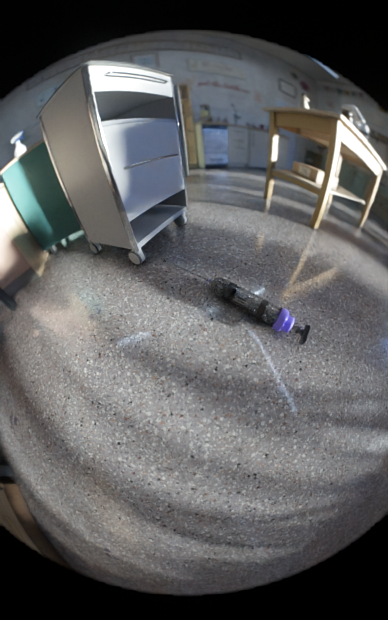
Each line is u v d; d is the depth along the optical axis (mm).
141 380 432
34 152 306
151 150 403
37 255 826
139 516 189
